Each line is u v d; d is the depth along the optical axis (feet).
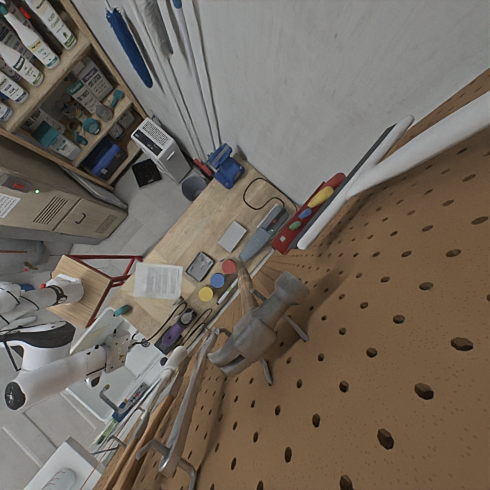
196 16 1.598
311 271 0.745
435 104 1.007
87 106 4.449
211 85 2.215
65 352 1.621
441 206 0.390
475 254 0.265
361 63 1.085
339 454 0.232
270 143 2.328
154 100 3.968
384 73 1.050
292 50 1.286
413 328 0.264
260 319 0.431
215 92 2.270
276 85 1.598
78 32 3.358
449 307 0.245
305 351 0.427
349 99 1.285
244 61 1.627
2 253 4.260
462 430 0.167
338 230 0.820
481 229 0.283
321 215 0.715
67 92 4.432
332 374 0.323
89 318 3.391
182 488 0.457
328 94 1.356
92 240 5.780
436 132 0.394
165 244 3.129
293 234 1.518
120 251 6.085
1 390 4.838
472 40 0.774
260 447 0.341
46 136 3.973
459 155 0.463
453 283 0.262
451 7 0.748
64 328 1.607
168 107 3.734
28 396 1.255
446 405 0.186
